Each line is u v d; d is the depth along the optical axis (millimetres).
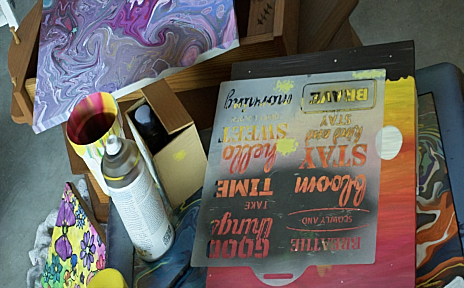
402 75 1322
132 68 1550
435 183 1260
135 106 1389
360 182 1251
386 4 2348
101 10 1672
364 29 2320
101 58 1596
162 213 1311
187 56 1513
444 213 1227
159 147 1402
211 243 1278
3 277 2212
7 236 2289
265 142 1339
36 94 1613
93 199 1723
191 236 1342
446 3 2284
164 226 1318
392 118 1289
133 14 1629
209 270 1256
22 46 1830
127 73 1548
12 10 2547
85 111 1416
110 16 1651
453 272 1169
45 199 2323
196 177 1377
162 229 1315
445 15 2261
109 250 1375
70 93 1577
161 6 1611
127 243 1372
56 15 1719
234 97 1401
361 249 1197
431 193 1253
